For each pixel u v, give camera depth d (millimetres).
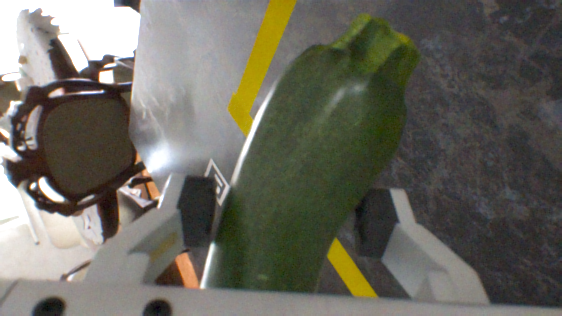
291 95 115
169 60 713
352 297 86
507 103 287
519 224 304
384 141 116
